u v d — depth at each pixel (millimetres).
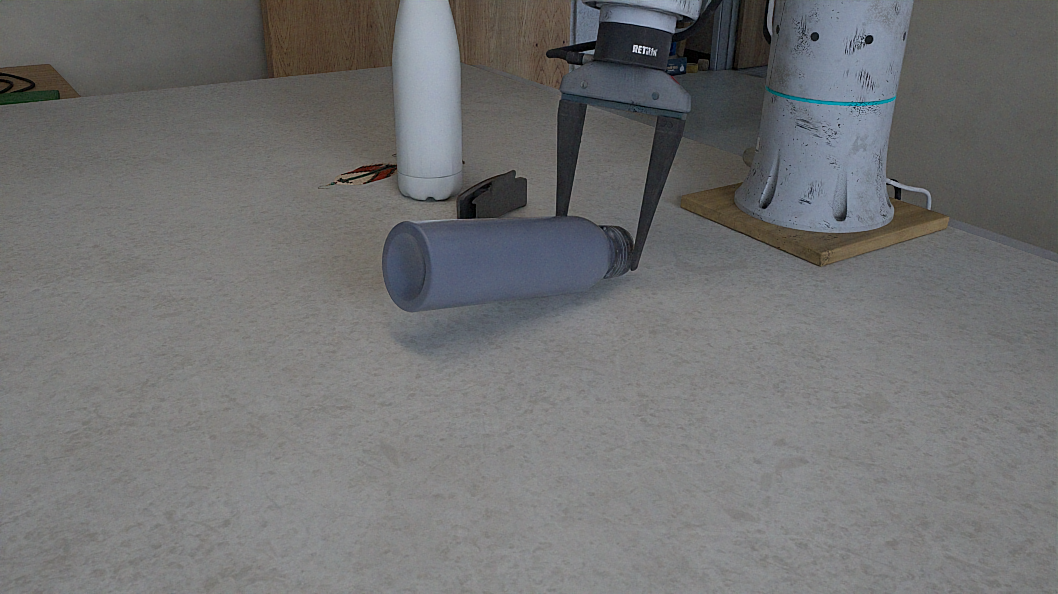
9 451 550
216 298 751
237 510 503
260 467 539
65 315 718
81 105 1351
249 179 1041
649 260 841
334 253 844
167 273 796
